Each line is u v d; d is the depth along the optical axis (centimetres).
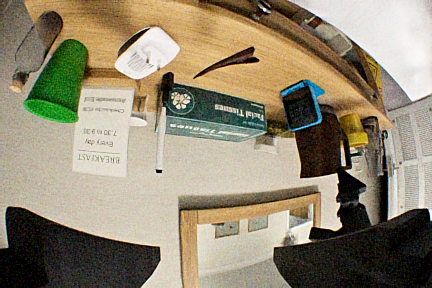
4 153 21.3
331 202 71.1
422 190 132.0
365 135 37.8
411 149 164.2
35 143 27.9
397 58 19.7
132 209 37.1
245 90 32.4
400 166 181.0
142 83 28.6
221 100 32.8
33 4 6.8
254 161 55.9
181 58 22.7
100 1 11.0
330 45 77.6
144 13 14.1
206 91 31.7
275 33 19.1
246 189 52.2
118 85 24.7
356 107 36.9
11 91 24.3
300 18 61.2
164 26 16.5
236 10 21.1
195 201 44.7
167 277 35.4
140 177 40.0
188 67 24.9
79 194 31.8
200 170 47.4
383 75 122.7
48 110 15.7
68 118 17.8
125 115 25.1
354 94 30.3
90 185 33.7
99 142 23.4
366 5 12.6
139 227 36.6
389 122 46.9
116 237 33.3
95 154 23.0
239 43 19.8
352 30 17.8
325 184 71.1
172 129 34.2
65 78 13.7
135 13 13.9
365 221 20.7
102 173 23.0
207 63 24.1
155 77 27.1
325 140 34.2
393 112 200.5
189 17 15.5
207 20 16.1
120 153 24.3
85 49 16.7
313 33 75.5
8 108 23.5
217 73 26.8
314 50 28.9
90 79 21.6
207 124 31.2
